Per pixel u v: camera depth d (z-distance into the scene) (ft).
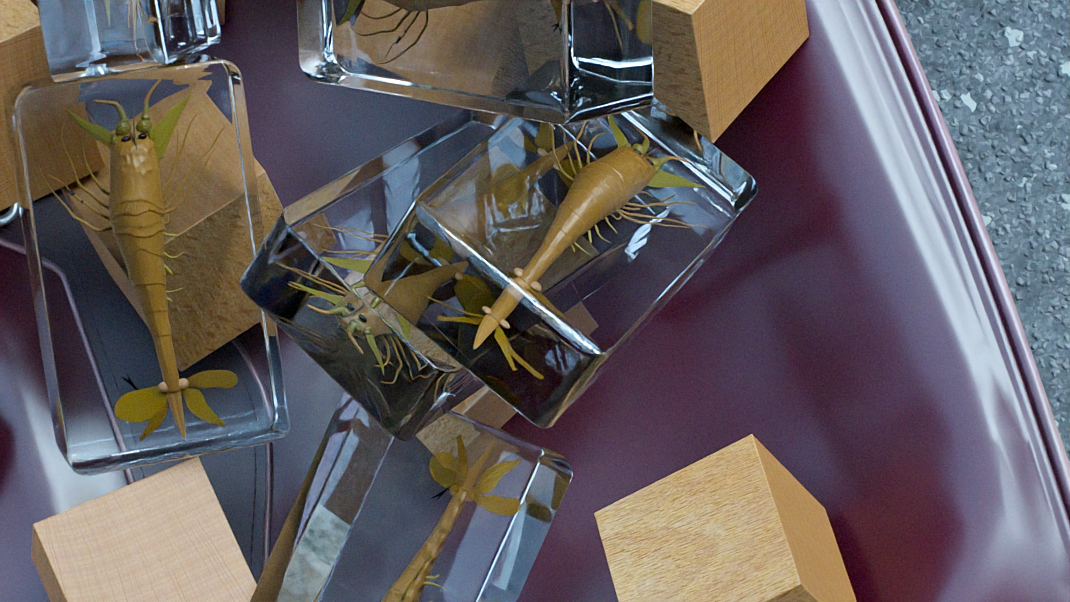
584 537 2.673
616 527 2.488
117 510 2.503
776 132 2.631
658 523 2.468
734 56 2.509
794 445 2.630
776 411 2.642
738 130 2.658
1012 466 2.514
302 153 2.823
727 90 2.522
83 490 2.713
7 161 2.575
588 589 2.657
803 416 2.627
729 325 2.672
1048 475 2.523
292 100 2.833
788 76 2.624
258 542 2.711
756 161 2.647
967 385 2.535
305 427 2.752
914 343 2.558
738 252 2.667
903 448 2.557
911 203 2.579
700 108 2.509
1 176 2.578
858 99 2.601
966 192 2.582
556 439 2.711
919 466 2.544
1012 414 2.533
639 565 2.456
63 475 2.711
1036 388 2.537
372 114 2.817
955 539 2.504
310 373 2.766
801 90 2.617
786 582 2.372
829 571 2.480
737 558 2.409
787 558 2.384
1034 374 2.541
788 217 2.627
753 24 2.516
